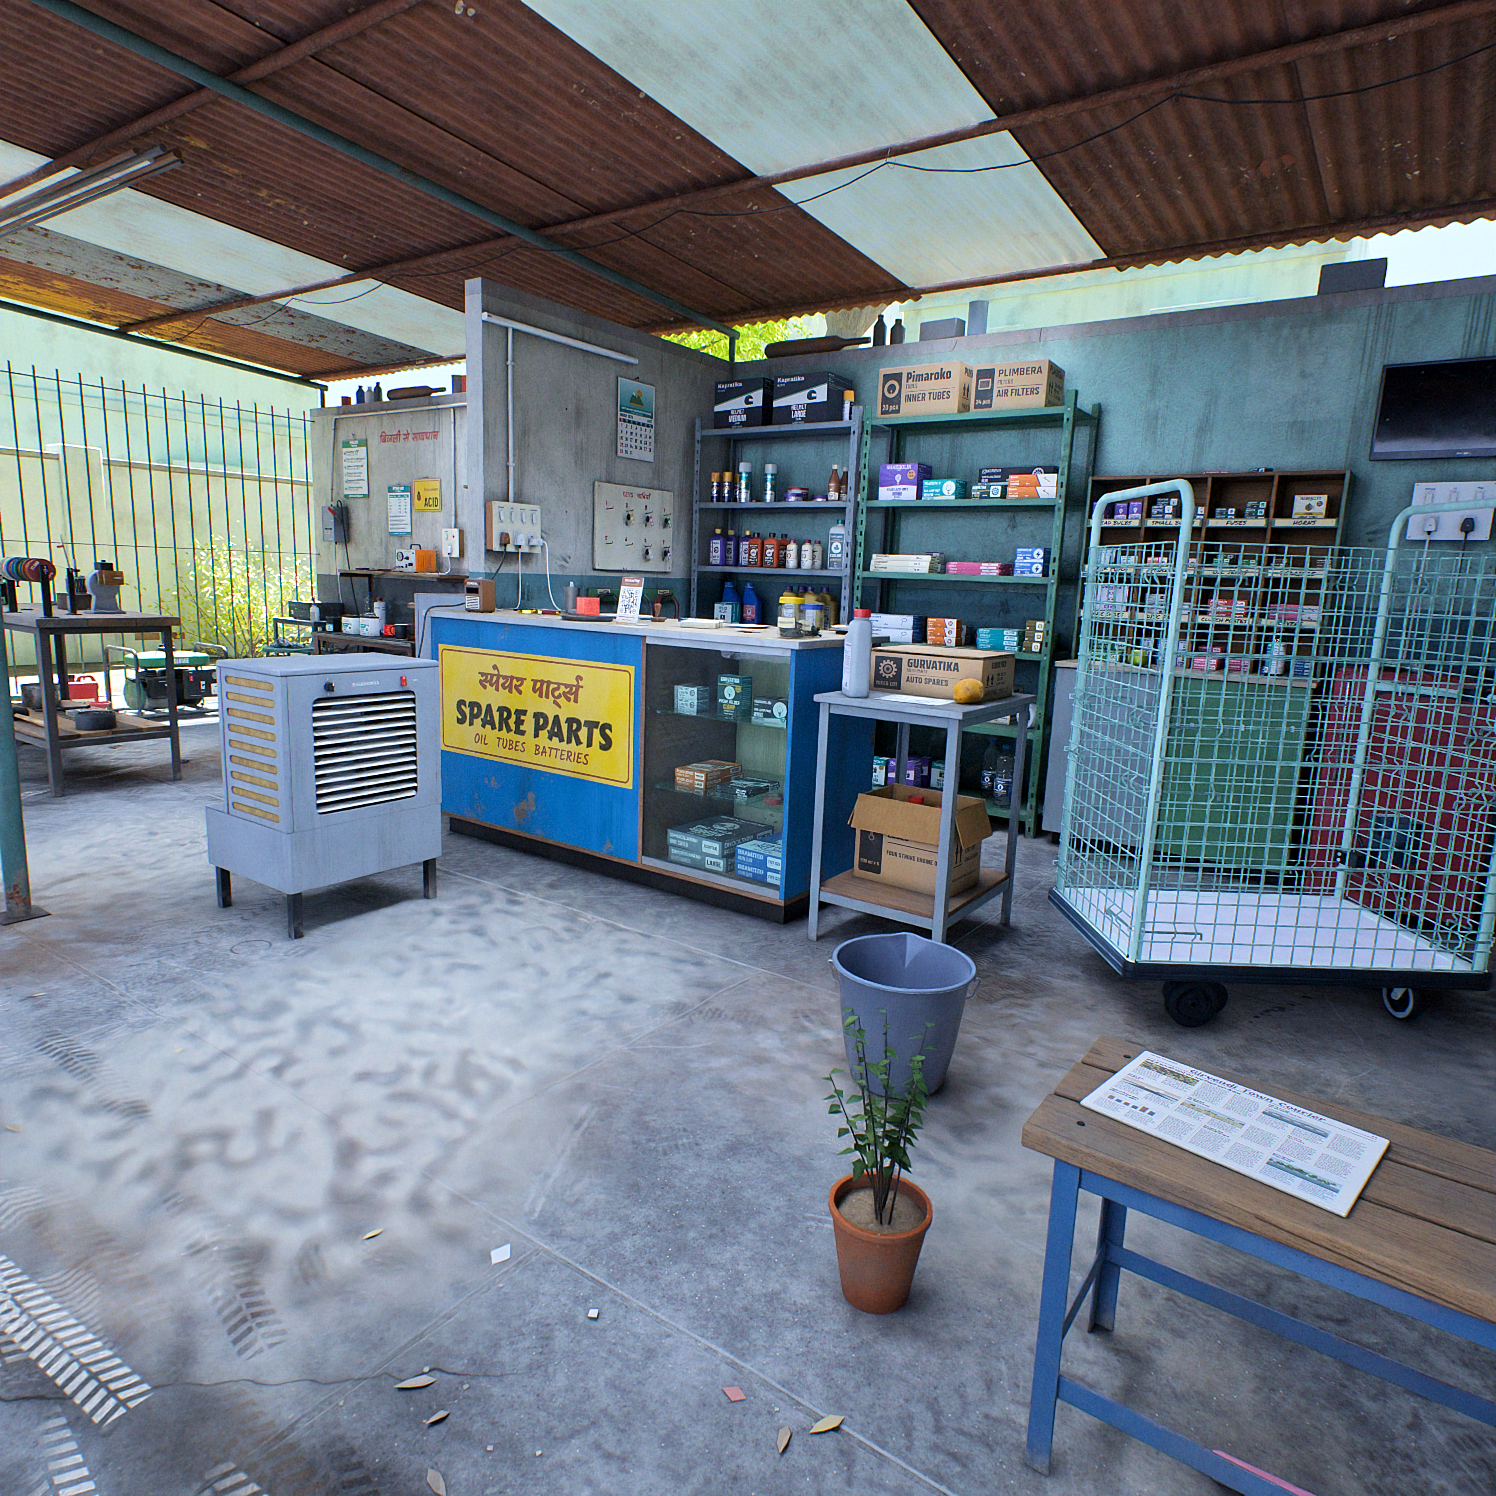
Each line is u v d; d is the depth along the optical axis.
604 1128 1.915
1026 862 3.857
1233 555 3.823
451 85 3.109
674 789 3.411
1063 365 4.243
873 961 2.237
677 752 3.397
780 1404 1.298
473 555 4.083
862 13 2.573
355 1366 1.334
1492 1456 1.270
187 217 4.383
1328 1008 2.609
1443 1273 0.942
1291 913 2.807
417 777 3.048
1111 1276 1.439
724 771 3.328
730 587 5.227
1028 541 4.424
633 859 3.337
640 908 3.161
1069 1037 2.379
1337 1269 0.995
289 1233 1.588
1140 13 2.521
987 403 4.145
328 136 3.317
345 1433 1.233
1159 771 2.303
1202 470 3.979
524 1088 2.050
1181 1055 2.311
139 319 6.161
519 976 2.604
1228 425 3.906
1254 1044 2.383
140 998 2.397
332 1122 1.907
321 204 4.119
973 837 2.855
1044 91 2.882
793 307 4.894
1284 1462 1.246
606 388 4.485
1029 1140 1.161
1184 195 3.475
